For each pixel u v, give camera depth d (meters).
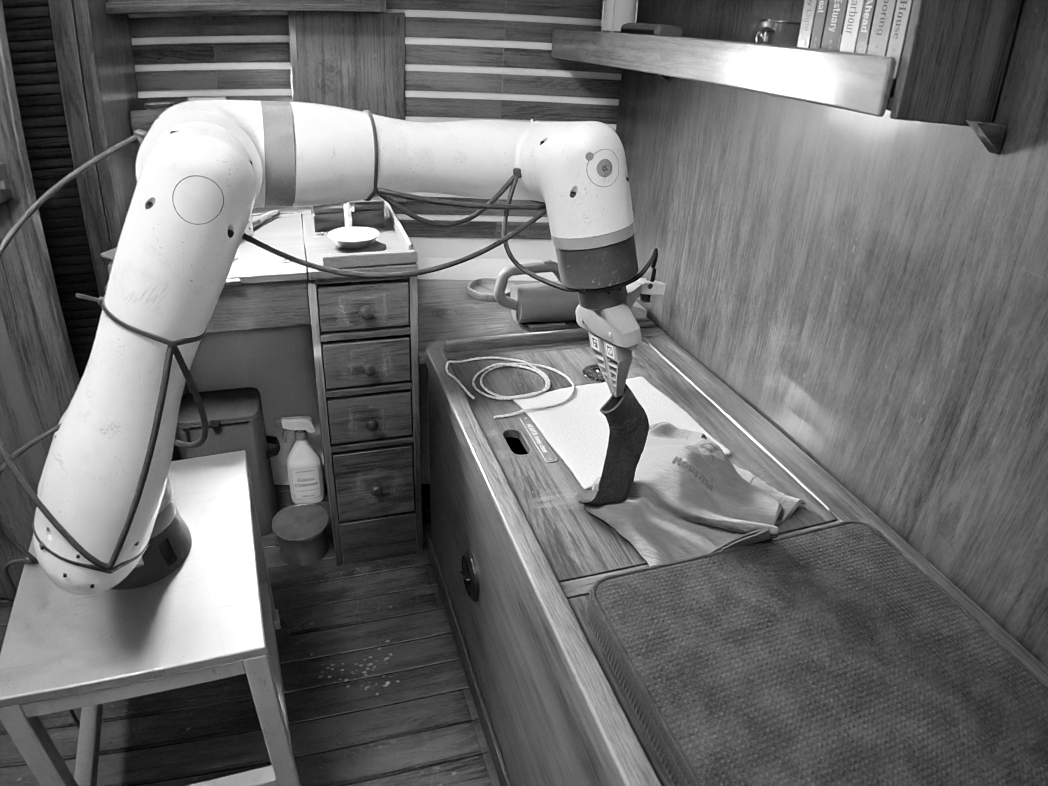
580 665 0.731
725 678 0.685
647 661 0.709
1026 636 0.785
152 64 1.549
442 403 1.331
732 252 1.333
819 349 1.125
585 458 1.123
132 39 1.519
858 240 1.015
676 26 1.293
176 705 1.243
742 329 1.328
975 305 0.830
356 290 1.324
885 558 0.863
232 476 1.113
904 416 0.962
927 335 0.910
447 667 1.380
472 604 1.251
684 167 1.464
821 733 0.624
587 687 0.706
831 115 1.035
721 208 1.351
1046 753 0.595
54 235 1.331
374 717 1.262
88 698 0.747
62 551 0.641
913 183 0.902
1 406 1.157
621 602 0.784
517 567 0.897
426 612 1.511
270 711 0.866
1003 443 0.808
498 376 1.374
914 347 0.934
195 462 1.140
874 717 0.639
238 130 0.653
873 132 0.958
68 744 1.137
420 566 1.641
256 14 1.539
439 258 1.873
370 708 1.281
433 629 1.469
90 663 0.759
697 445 1.059
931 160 0.868
